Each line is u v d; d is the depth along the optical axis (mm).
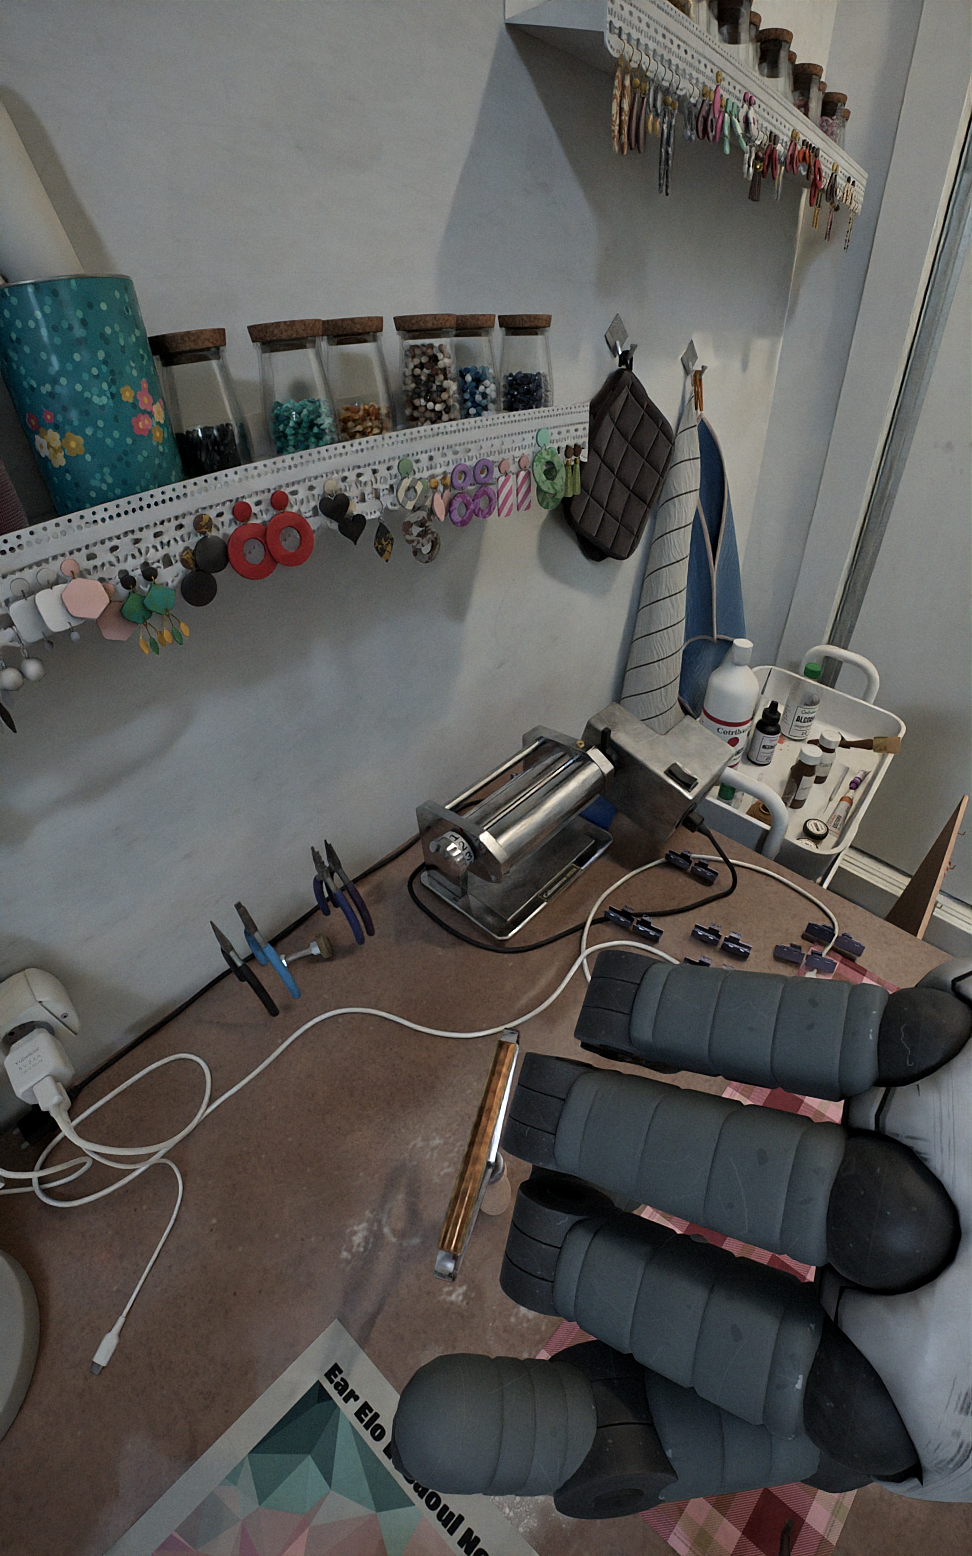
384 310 406
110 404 247
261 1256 386
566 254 501
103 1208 402
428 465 398
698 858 690
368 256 374
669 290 634
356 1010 546
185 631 310
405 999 560
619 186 502
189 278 303
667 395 732
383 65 310
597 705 971
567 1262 73
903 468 934
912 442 902
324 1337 347
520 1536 268
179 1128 456
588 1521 273
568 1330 352
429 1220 410
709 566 865
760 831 780
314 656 518
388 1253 392
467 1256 391
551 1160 82
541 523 666
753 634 1267
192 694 442
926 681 1104
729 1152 66
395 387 448
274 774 541
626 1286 67
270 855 580
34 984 399
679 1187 68
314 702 541
